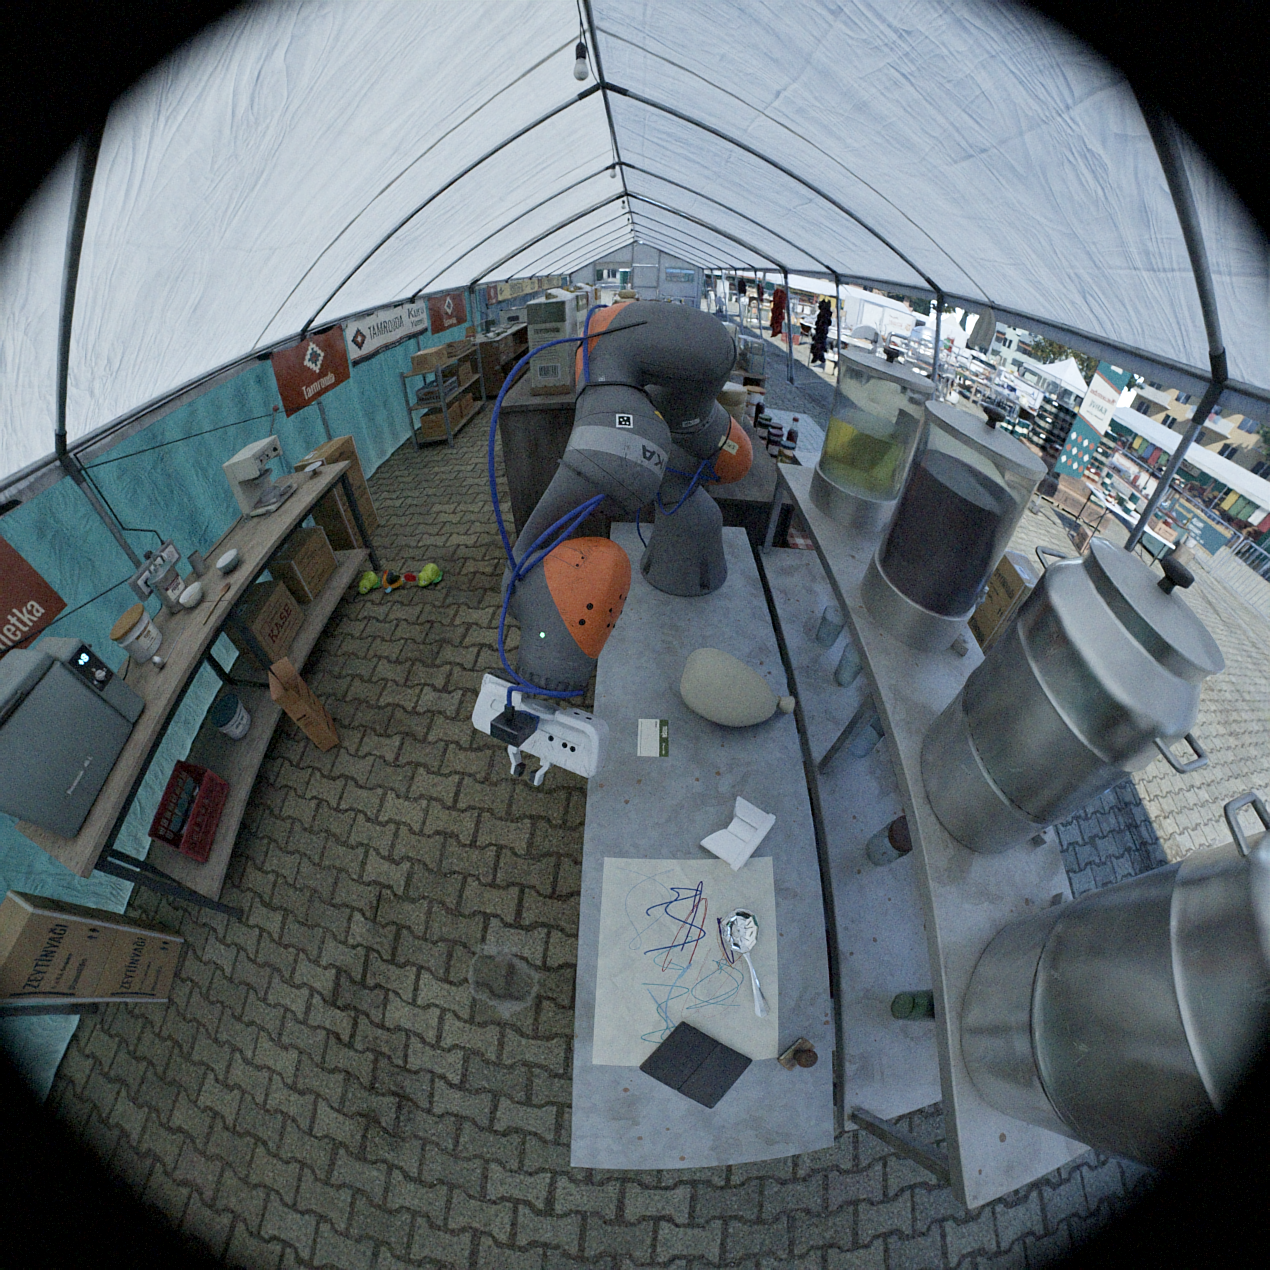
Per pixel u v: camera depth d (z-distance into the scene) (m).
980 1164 0.166
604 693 0.939
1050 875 0.398
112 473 0.944
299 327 1.919
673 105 1.113
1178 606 0.201
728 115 1.045
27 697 0.438
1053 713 0.302
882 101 0.528
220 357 1.333
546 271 7.838
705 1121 0.379
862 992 0.564
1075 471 3.222
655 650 1.020
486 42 0.538
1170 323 0.490
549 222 3.531
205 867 1.039
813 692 1.042
